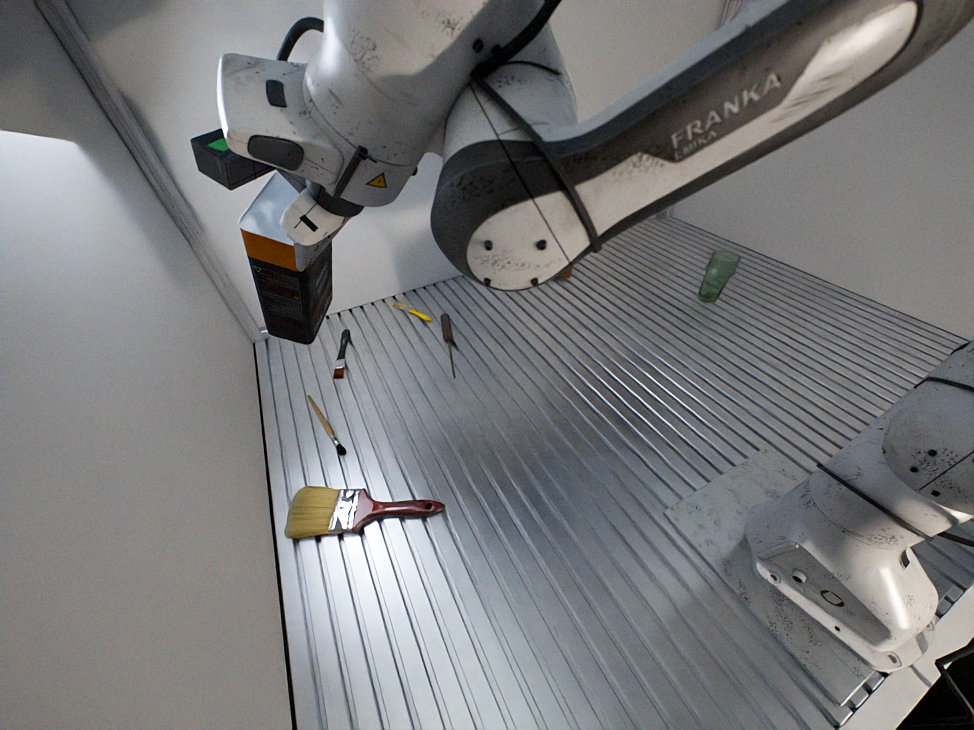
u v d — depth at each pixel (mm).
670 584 539
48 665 217
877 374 820
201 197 774
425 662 496
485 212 192
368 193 274
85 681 234
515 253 206
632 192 188
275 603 530
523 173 181
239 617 428
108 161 561
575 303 1062
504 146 185
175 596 341
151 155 680
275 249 385
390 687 470
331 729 444
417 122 233
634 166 177
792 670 465
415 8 177
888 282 970
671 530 594
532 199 186
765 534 539
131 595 294
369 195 277
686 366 863
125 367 402
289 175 312
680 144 170
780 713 437
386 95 211
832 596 478
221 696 349
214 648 365
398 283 1116
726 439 714
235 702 364
